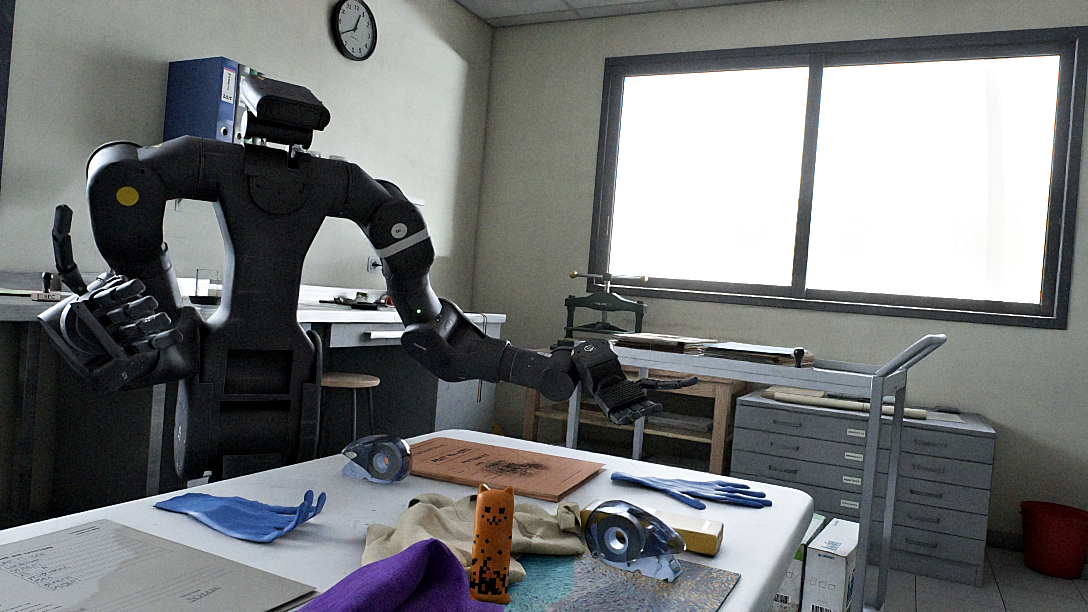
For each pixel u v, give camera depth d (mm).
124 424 2279
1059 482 3350
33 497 2416
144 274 1190
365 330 2809
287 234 1251
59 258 755
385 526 811
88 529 747
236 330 1233
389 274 1446
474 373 1513
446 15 4274
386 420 3396
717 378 3447
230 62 2637
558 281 4497
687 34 4177
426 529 726
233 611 596
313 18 3358
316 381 1313
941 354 3577
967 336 3530
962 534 2902
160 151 1145
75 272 780
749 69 4022
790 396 3312
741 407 3297
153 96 2689
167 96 2728
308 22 3333
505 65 4698
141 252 1159
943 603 2701
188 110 2674
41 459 2431
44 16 2329
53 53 2363
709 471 3473
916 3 3659
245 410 1271
